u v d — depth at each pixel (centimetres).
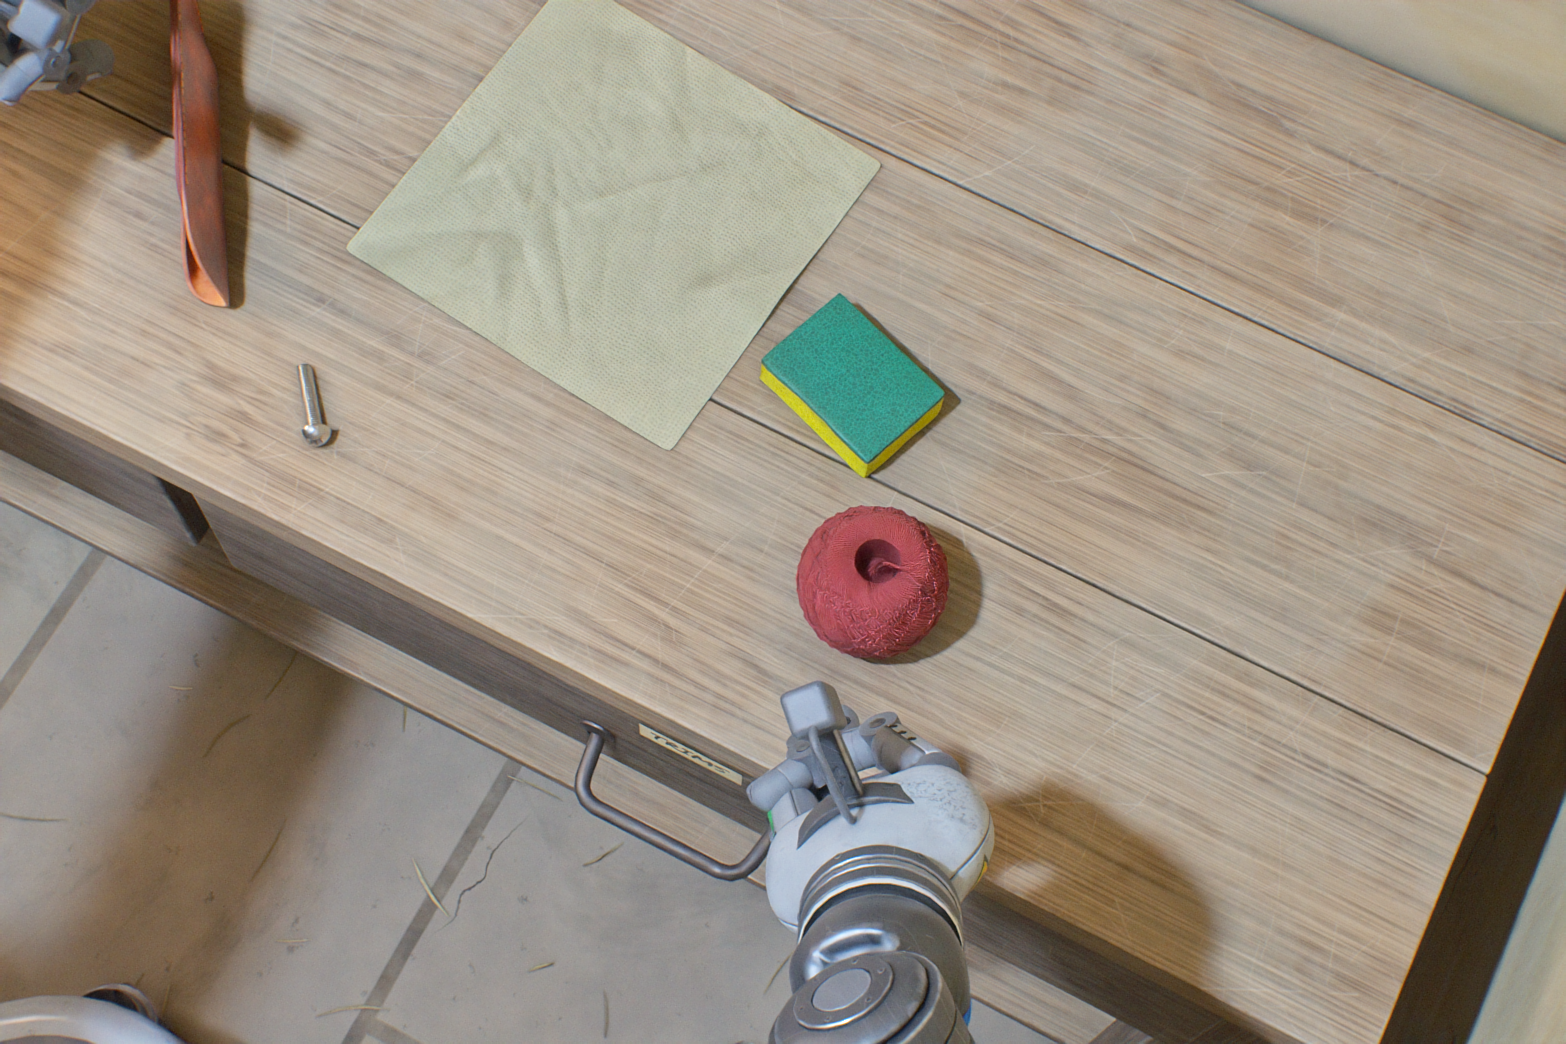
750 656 112.7
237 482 114.9
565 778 173.5
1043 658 113.3
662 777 125.0
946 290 120.5
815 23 126.1
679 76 124.4
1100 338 119.9
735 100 124.0
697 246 120.7
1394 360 120.1
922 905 78.7
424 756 192.1
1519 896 123.5
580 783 120.8
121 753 191.2
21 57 106.9
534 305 119.1
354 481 115.2
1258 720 112.6
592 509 115.2
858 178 122.6
